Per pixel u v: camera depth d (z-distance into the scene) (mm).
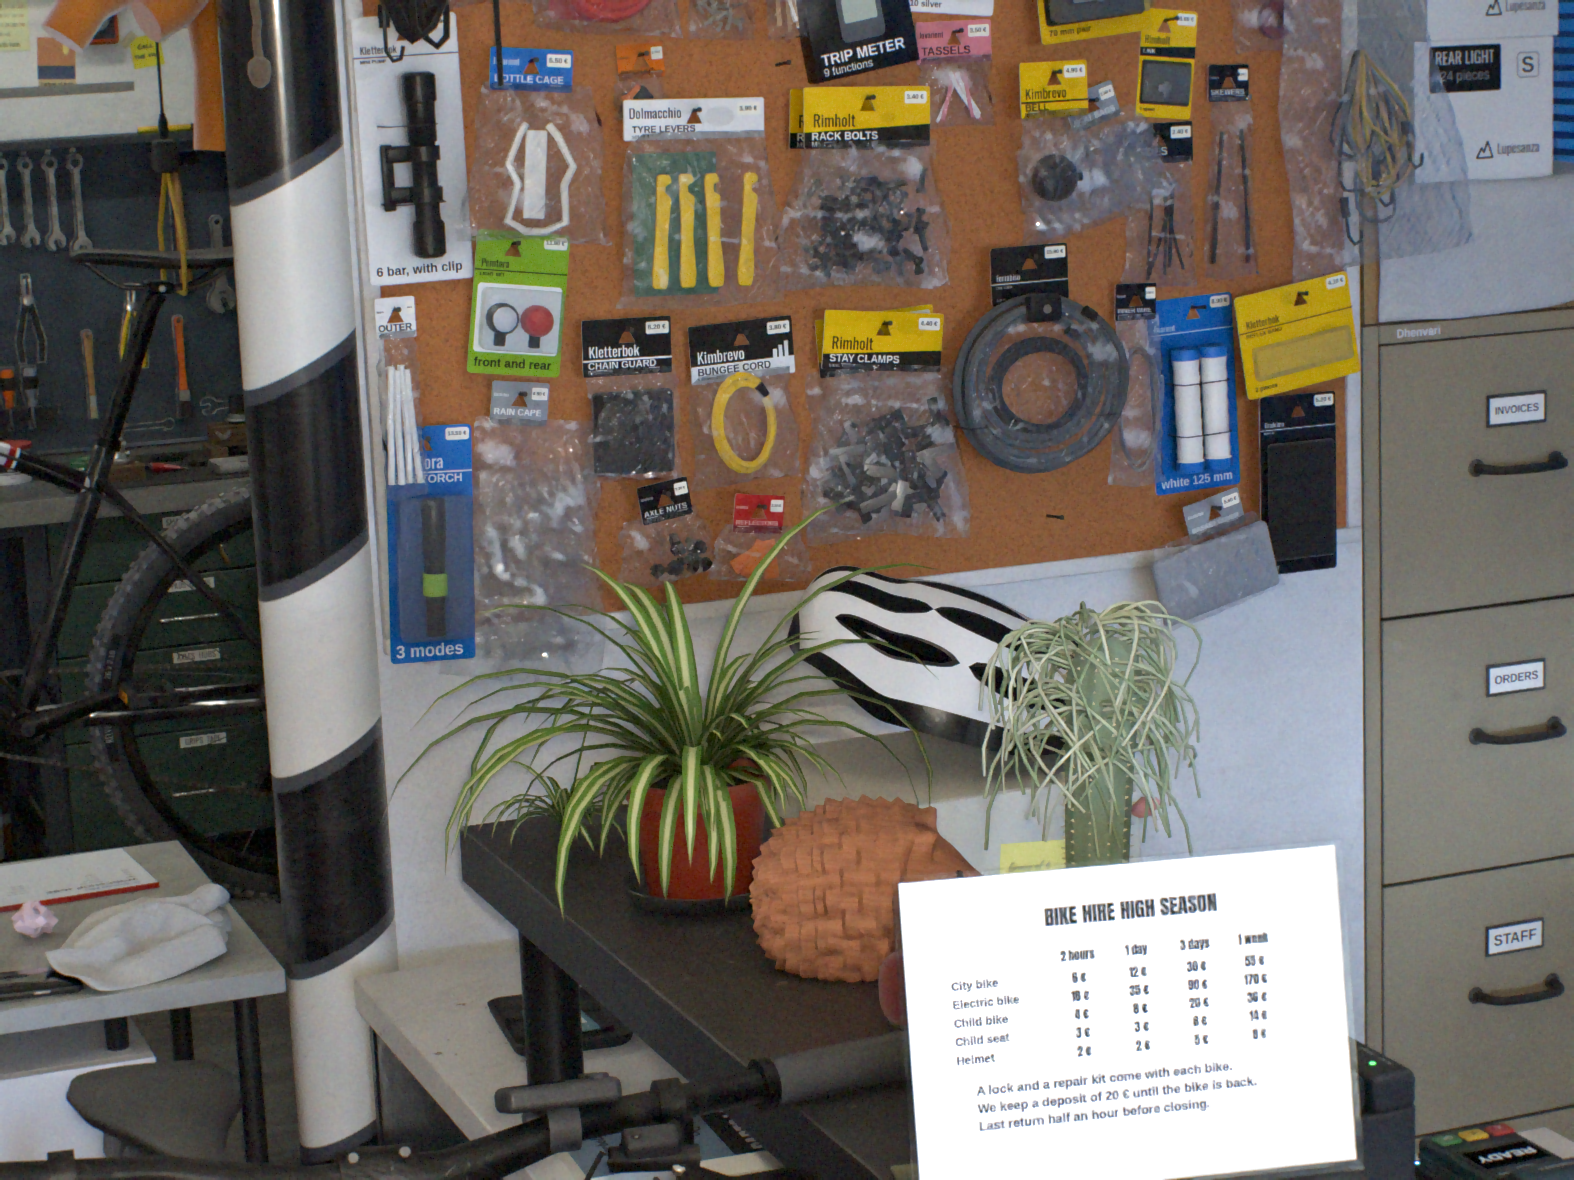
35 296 6517
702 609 3348
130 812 4805
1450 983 3824
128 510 4715
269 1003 5655
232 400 6450
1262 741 3648
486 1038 3002
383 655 3246
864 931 2297
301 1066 3286
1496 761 3797
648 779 2429
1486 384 3706
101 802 6151
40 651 4718
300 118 3088
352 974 3249
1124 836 2106
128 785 4793
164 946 3270
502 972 3202
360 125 3120
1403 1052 3815
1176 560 3480
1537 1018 3881
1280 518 3537
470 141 3179
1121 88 3434
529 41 3185
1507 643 3775
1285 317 3517
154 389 6638
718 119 3217
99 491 4712
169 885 3595
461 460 3193
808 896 2302
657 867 2513
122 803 4800
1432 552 3715
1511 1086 3883
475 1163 1980
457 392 3216
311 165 3100
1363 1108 2420
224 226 6637
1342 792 3699
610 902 2545
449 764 3291
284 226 3102
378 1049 3199
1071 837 2109
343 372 3154
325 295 3128
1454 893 3805
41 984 3218
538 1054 2749
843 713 3447
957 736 2838
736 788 2485
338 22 3124
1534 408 3733
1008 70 3382
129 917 3309
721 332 3291
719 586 3356
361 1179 1955
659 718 2565
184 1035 3772
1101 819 2097
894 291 3375
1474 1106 3867
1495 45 3708
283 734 3211
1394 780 3747
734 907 2500
